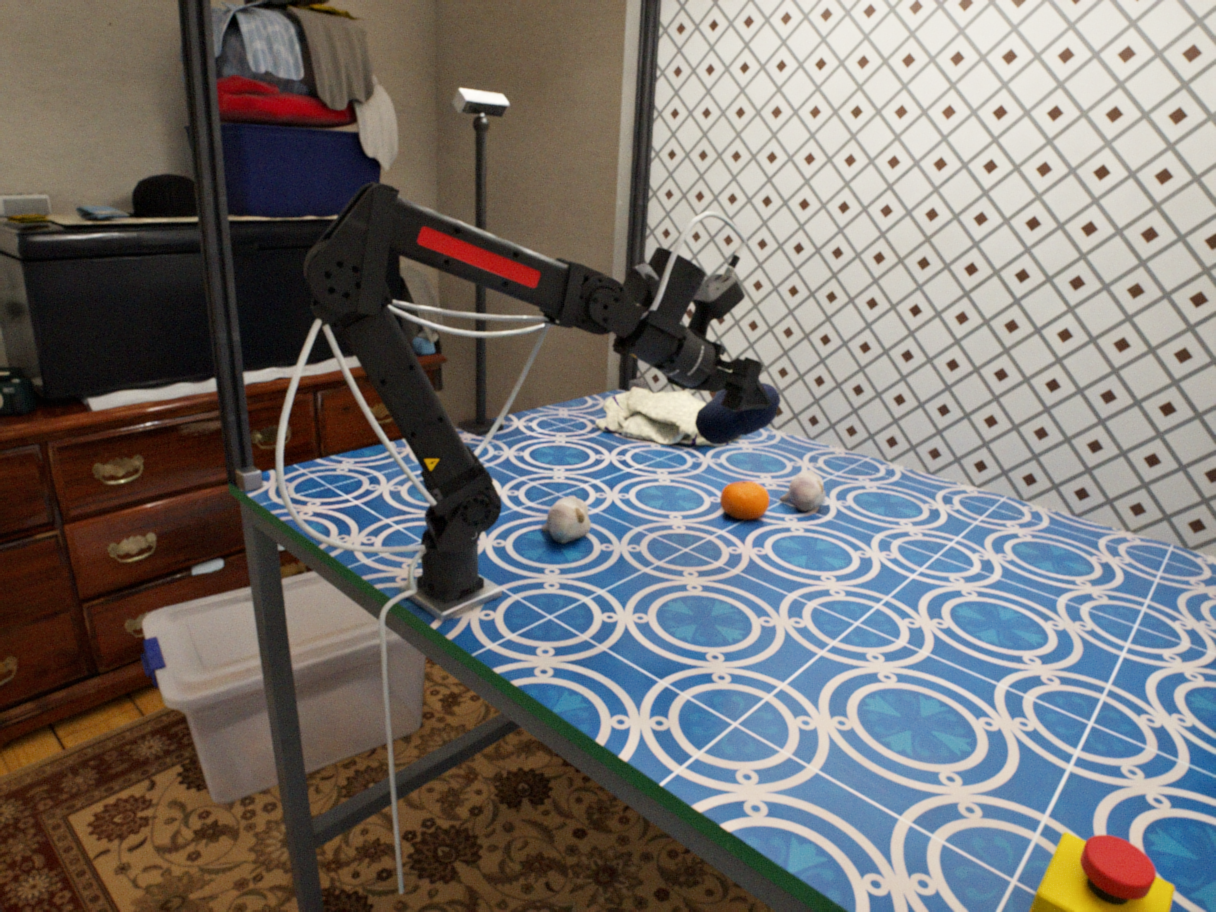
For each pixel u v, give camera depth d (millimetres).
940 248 1207
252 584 1165
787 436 1457
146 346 1848
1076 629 839
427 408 739
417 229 681
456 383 3101
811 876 516
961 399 1236
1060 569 979
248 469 1089
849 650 783
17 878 1434
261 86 1932
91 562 1811
